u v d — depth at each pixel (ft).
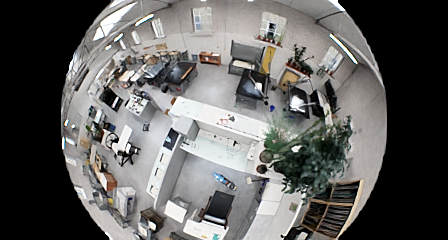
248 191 11.077
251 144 9.269
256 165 7.340
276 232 4.784
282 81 17.003
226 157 10.289
